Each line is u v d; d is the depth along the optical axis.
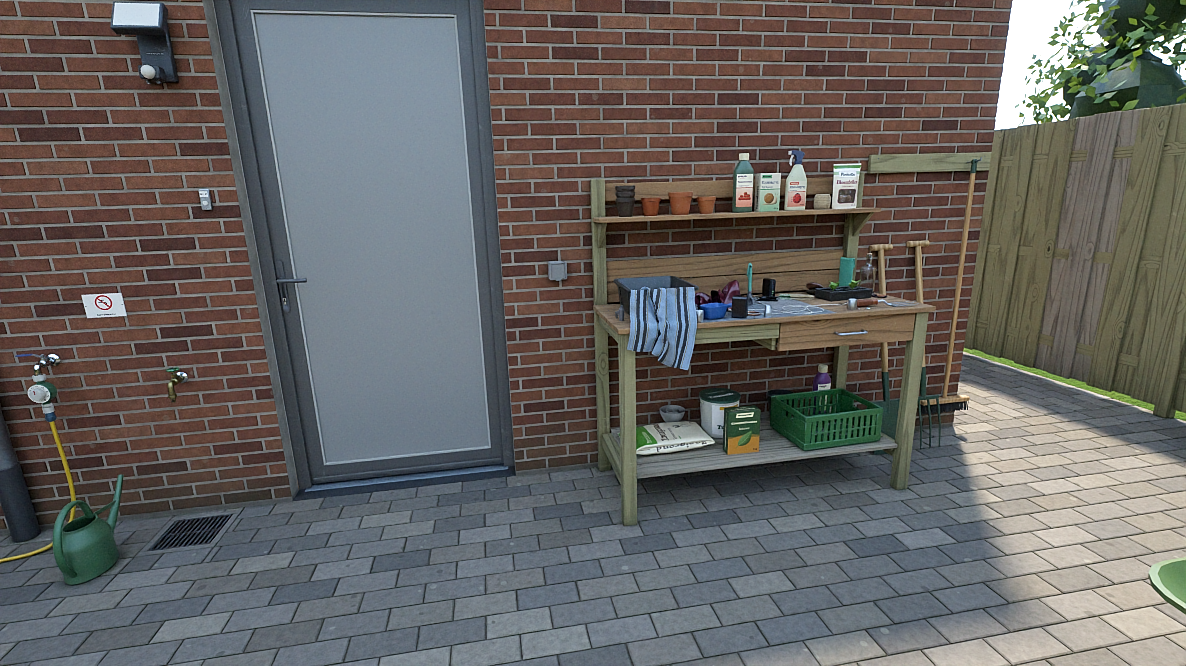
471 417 2.931
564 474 2.889
